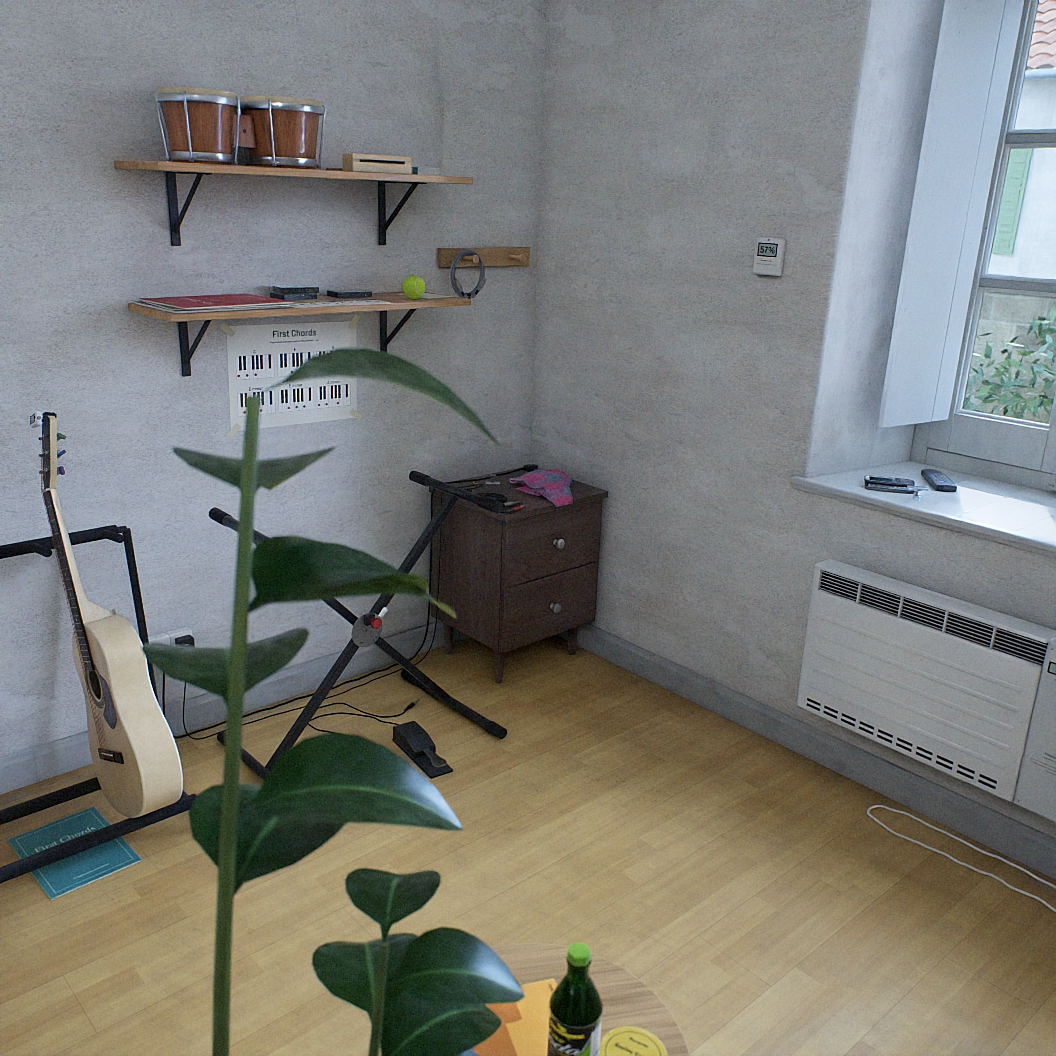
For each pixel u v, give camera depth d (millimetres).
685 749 2970
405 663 2993
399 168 2712
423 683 3066
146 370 2621
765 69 2643
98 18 2337
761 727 3054
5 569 2516
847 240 2605
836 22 2476
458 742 2963
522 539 3146
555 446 3532
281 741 2937
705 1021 1995
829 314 2650
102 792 2668
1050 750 2314
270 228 2748
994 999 2082
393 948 1062
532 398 3576
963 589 2504
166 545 2787
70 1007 1980
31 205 2343
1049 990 2113
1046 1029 2013
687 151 2876
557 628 3373
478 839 2524
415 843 2500
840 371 2738
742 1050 1932
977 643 2406
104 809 2597
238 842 916
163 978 2057
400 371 817
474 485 3352
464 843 2507
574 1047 1161
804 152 2604
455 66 3009
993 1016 2039
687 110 2850
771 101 2647
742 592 3028
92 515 2626
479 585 3244
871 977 2126
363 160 2694
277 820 951
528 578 3212
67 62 2317
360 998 994
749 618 3027
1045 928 2292
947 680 2470
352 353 823
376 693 3234
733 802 2718
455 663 3458
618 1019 1354
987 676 2390
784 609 2924
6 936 2158
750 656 3053
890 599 2558
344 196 2873
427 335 3197
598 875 2407
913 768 2707
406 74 2906
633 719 3129
